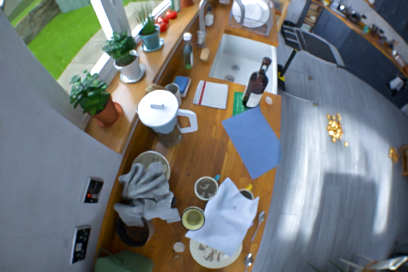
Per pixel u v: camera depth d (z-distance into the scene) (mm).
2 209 103
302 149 1631
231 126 732
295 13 2232
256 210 548
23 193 164
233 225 550
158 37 650
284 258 1174
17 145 154
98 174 432
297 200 1414
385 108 1953
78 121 490
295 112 1816
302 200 1410
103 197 472
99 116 457
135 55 574
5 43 132
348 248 1096
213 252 519
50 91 340
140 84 611
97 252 418
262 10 864
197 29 1003
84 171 364
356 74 2167
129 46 477
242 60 1256
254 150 688
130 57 535
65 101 415
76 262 293
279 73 1936
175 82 772
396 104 1977
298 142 1664
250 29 1052
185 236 551
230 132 720
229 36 1096
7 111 124
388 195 1279
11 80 119
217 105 763
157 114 469
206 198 560
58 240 247
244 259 508
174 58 778
